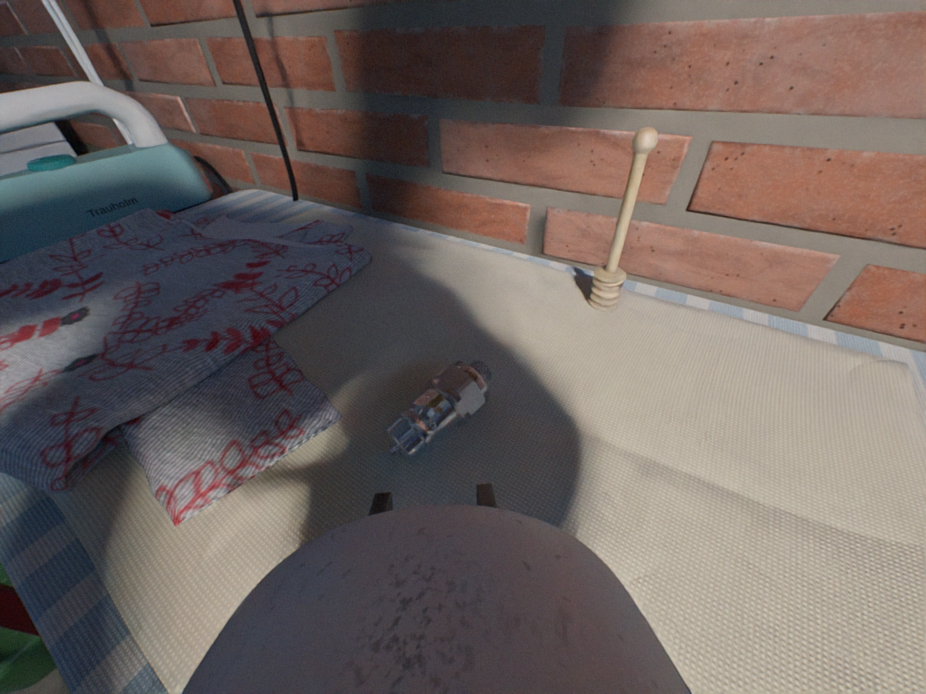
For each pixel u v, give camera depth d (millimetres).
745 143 273
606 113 309
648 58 274
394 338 240
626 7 265
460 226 460
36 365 224
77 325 245
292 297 255
